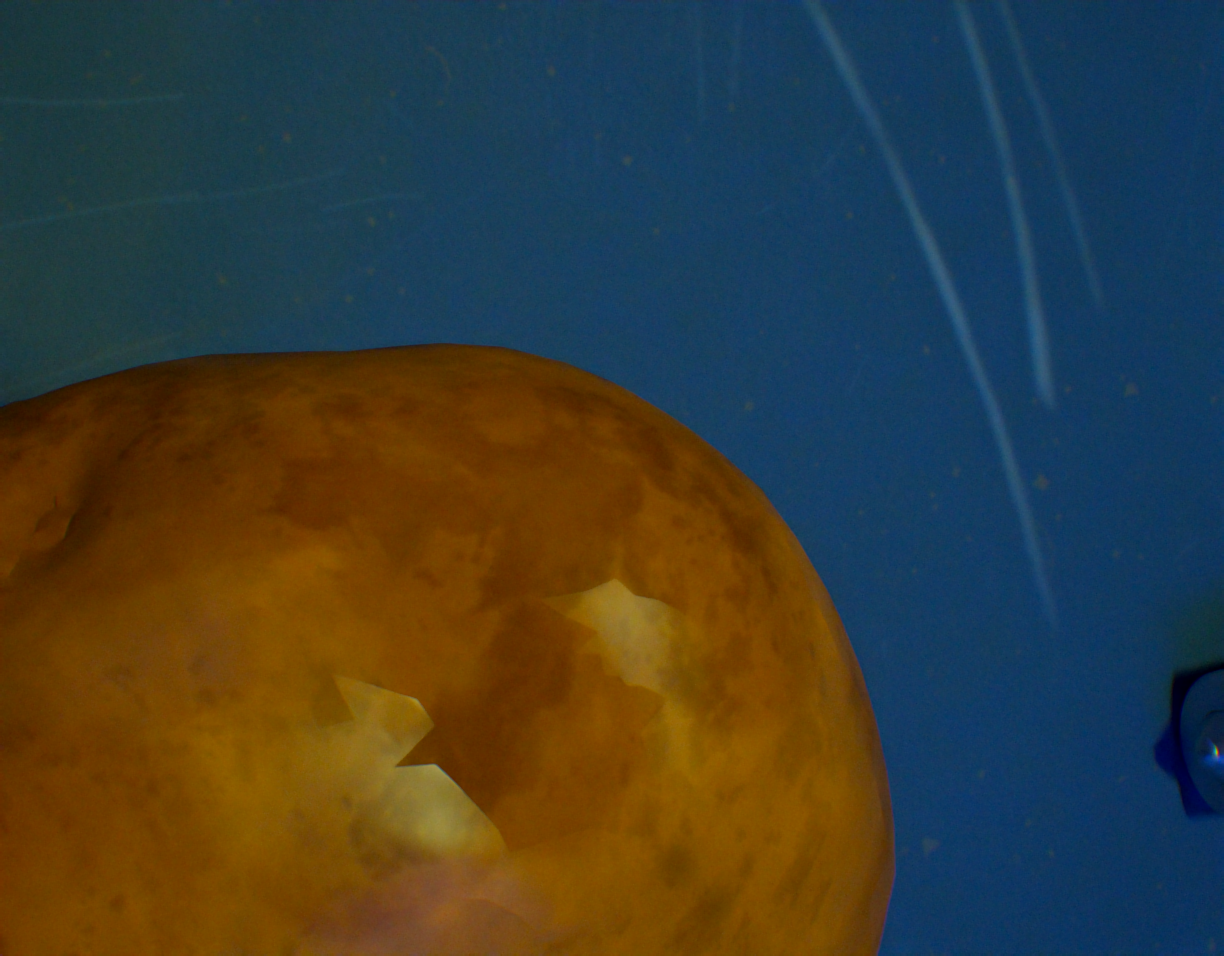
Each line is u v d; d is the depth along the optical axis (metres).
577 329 0.294
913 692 0.313
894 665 0.311
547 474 0.175
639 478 0.177
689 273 0.299
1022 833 0.320
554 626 0.172
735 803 0.175
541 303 0.292
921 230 0.310
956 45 0.311
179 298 0.276
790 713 0.178
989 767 0.317
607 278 0.295
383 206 0.284
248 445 0.174
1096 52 0.318
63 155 0.270
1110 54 0.319
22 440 0.181
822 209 0.305
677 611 0.175
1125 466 0.323
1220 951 0.332
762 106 0.301
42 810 0.164
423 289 0.286
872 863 0.186
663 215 0.297
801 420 0.305
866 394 0.308
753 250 0.302
